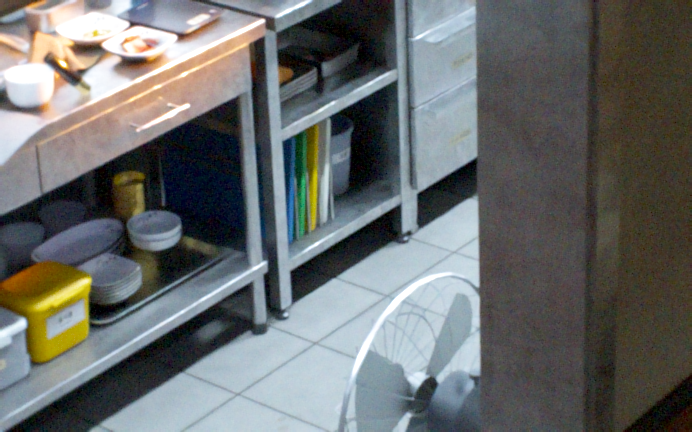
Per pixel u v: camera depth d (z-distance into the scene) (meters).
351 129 5.547
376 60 5.498
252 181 5.070
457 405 2.952
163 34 4.748
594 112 2.352
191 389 5.037
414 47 5.435
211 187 5.470
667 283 2.627
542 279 2.487
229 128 5.166
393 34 5.400
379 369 2.968
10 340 4.636
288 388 5.023
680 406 2.734
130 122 4.629
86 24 4.859
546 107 2.382
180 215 5.539
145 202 5.228
